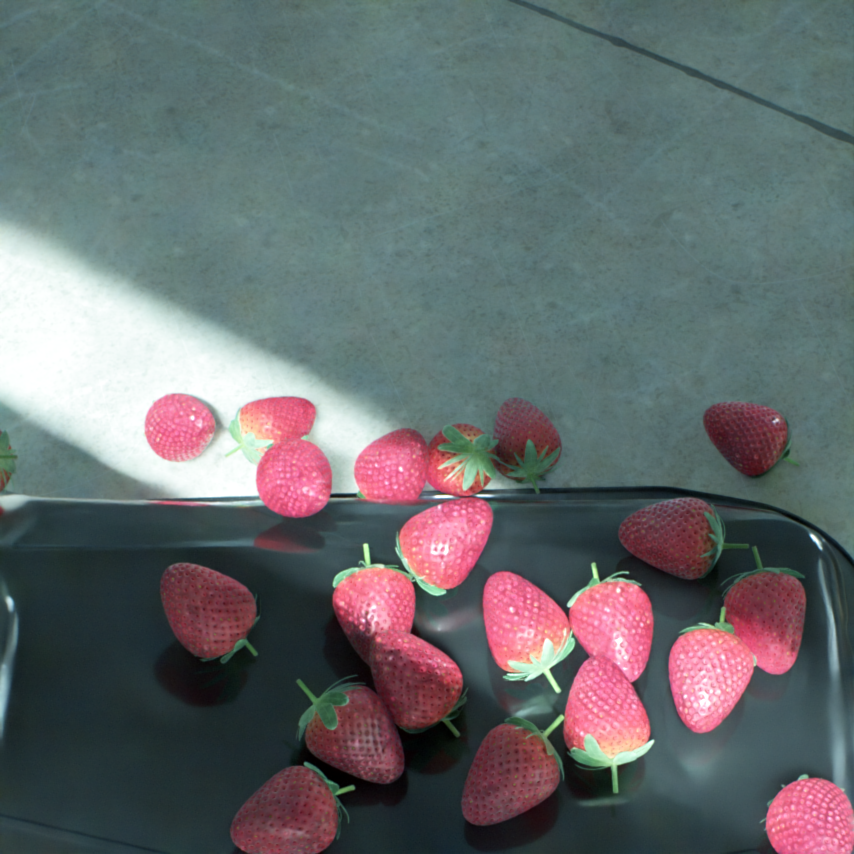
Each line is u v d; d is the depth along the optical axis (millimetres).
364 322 930
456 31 1057
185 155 1004
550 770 689
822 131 1004
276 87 1033
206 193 986
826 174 985
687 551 740
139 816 684
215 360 919
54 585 727
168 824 685
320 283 946
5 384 915
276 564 759
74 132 1018
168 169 998
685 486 869
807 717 731
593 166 990
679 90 1025
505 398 901
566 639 729
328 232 967
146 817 684
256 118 1019
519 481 871
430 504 800
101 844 674
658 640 752
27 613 716
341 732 688
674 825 707
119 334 931
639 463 877
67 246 967
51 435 895
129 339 929
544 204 975
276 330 929
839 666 748
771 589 722
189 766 700
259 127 1015
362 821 708
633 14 1063
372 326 929
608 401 899
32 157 1008
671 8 1066
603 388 903
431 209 974
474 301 937
